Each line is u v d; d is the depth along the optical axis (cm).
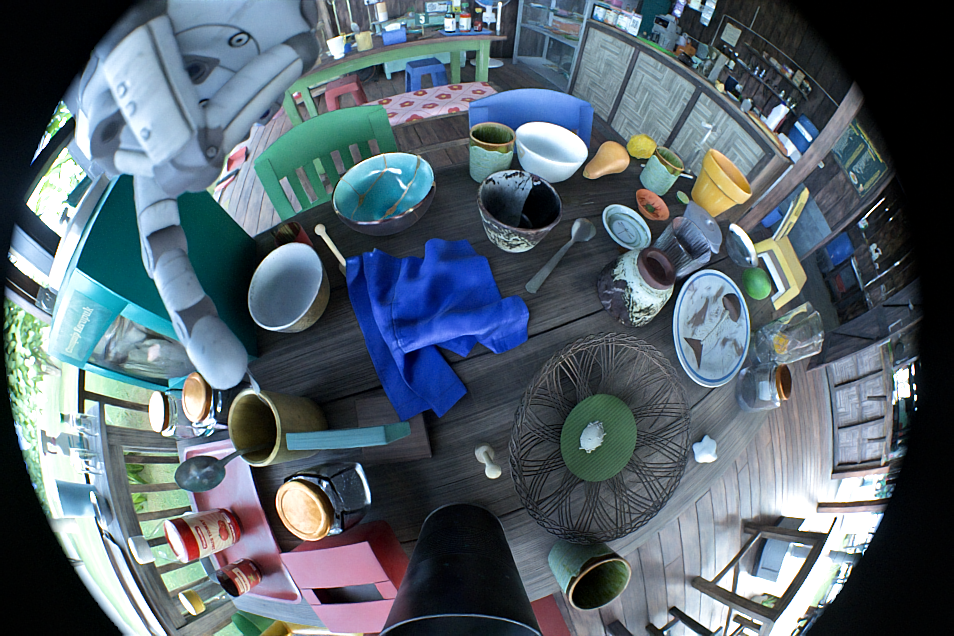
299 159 49.6
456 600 9.1
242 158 165.8
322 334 33.3
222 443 25.6
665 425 29.0
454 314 29.8
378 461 26.9
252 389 20.8
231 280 29.4
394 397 29.1
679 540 74.4
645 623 55.5
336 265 36.7
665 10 94.8
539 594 21.8
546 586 22.2
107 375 12.5
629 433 27.6
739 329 31.9
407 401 28.9
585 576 20.3
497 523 23.6
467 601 9.0
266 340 32.9
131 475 59.0
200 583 36.1
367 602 15.8
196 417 19.1
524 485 23.2
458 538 17.4
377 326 33.4
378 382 31.3
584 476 26.2
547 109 51.7
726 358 30.6
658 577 67.8
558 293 35.3
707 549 68.3
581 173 43.8
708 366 30.3
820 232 80.7
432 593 9.9
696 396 30.0
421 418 28.7
